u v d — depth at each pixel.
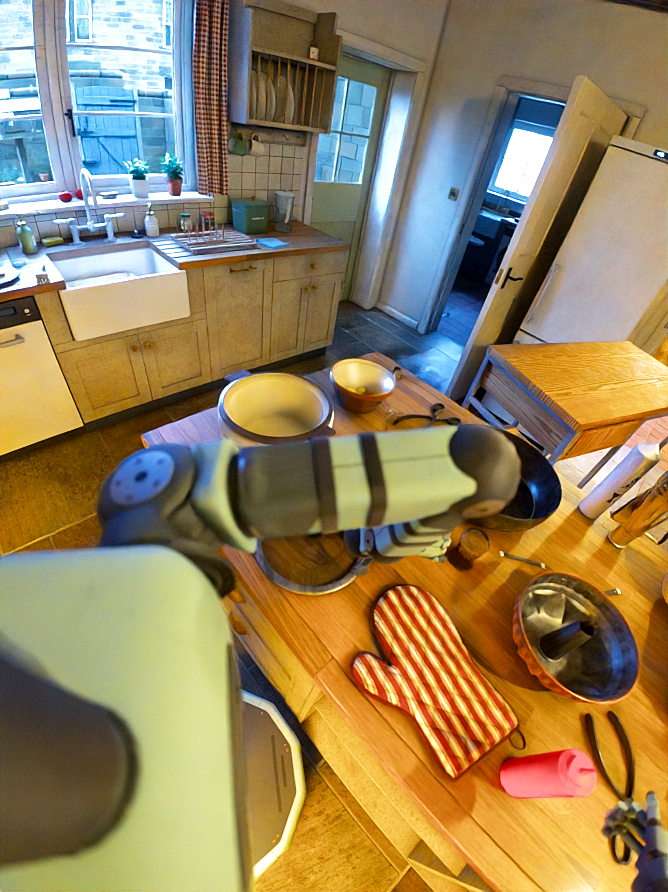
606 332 1.992
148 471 0.309
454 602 0.719
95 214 1.808
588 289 1.969
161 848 0.140
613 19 1.643
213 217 2.108
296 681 0.872
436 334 3.744
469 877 0.645
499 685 0.617
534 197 1.780
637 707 0.614
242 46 1.576
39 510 1.652
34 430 1.742
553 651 0.642
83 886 0.119
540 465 0.967
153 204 1.963
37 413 1.704
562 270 2.027
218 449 0.322
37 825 0.081
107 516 0.289
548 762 0.431
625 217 1.697
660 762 0.547
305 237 2.367
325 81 1.971
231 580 0.319
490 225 4.894
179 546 0.259
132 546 0.248
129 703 0.175
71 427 1.878
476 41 2.233
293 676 0.871
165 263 1.876
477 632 0.681
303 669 0.760
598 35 1.748
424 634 0.638
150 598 0.216
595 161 1.967
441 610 0.675
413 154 2.973
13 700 0.082
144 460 0.320
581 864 0.437
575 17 1.771
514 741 0.555
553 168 1.700
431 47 2.393
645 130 1.850
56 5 1.179
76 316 1.551
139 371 1.975
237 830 0.175
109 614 0.203
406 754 0.525
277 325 2.454
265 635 0.946
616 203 1.698
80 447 1.962
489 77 2.302
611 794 0.508
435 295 3.402
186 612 0.222
